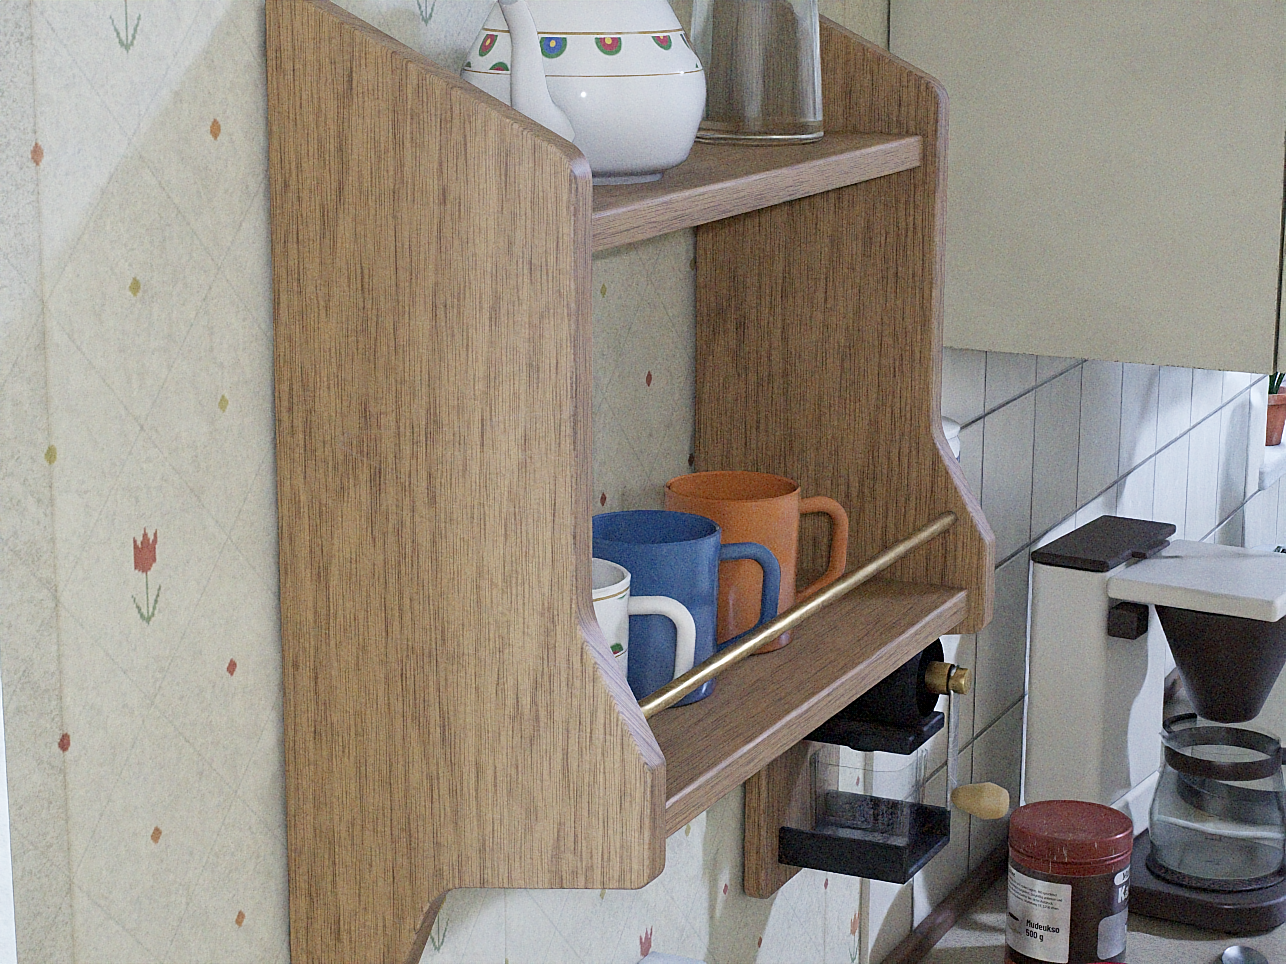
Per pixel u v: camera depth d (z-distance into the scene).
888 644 1.579
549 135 1.223
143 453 1.221
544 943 1.654
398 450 1.282
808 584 1.595
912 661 1.891
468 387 1.257
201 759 1.289
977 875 2.408
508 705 1.283
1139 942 2.311
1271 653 2.305
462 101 1.228
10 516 1.138
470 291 1.246
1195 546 2.420
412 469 1.280
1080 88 1.977
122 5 1.172
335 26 1.250
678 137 1.372
